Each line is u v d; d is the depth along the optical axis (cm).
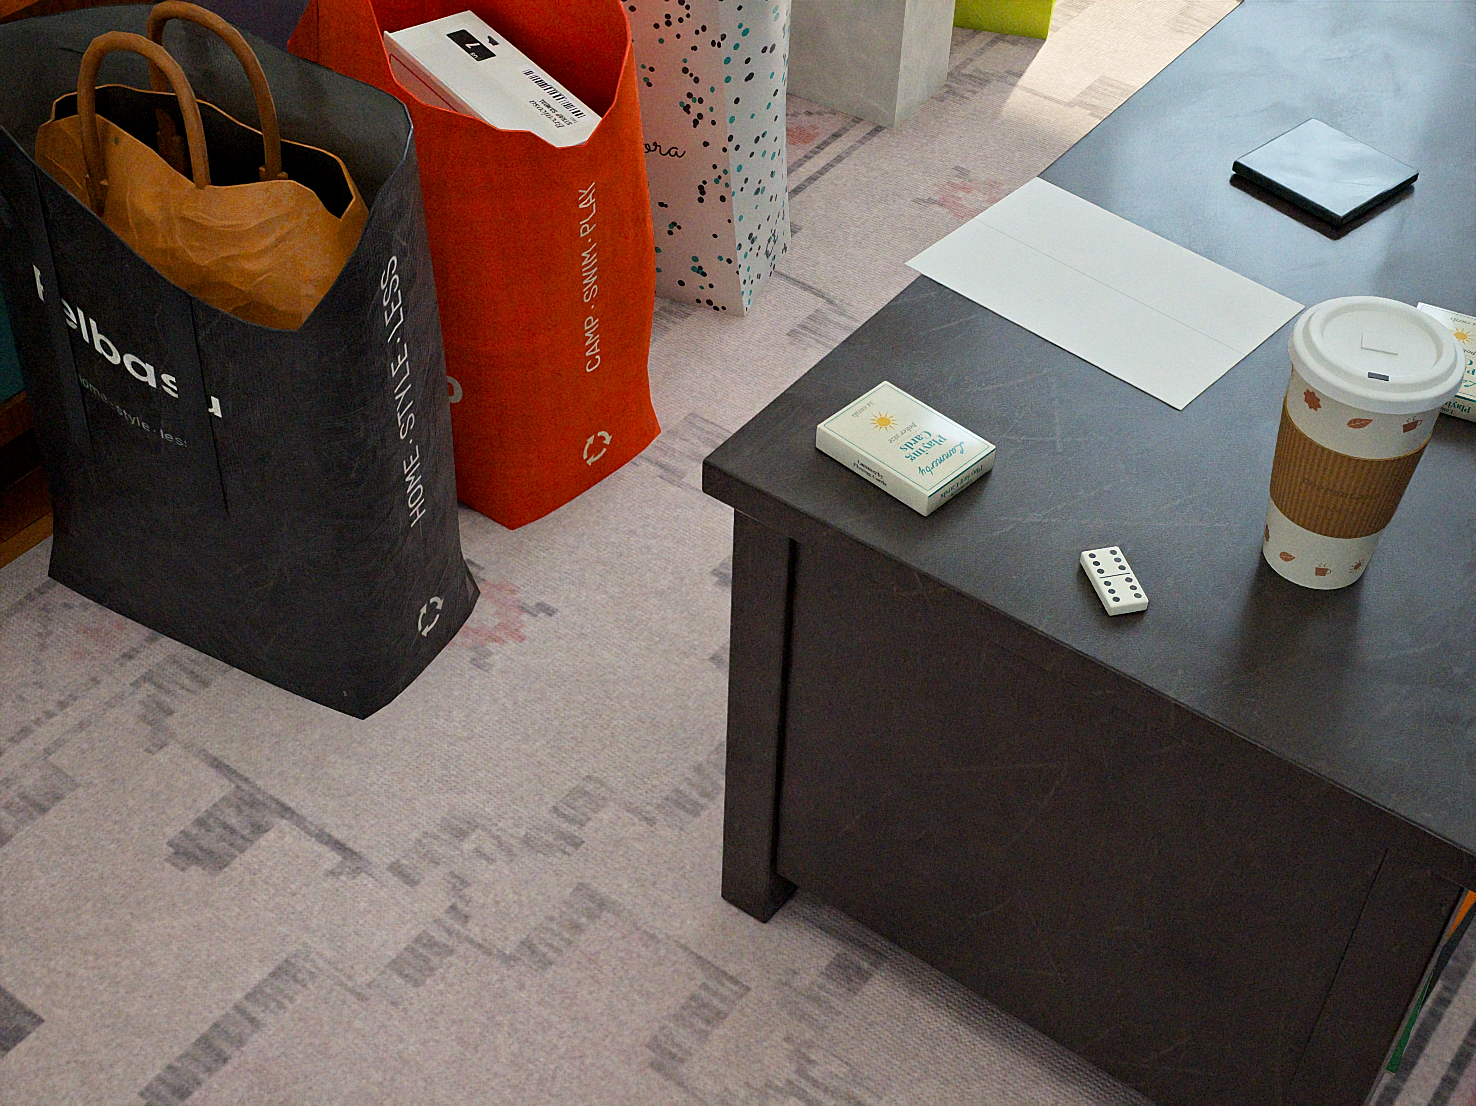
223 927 152.1
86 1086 141.8
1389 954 112.6
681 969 150.5
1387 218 145.0
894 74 233.9
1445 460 125.2
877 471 120.8
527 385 175.0
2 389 174.7
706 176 198.8
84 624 175.1
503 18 179.0
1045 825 126.5
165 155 154.8
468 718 168.3
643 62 189.8
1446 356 106.2
